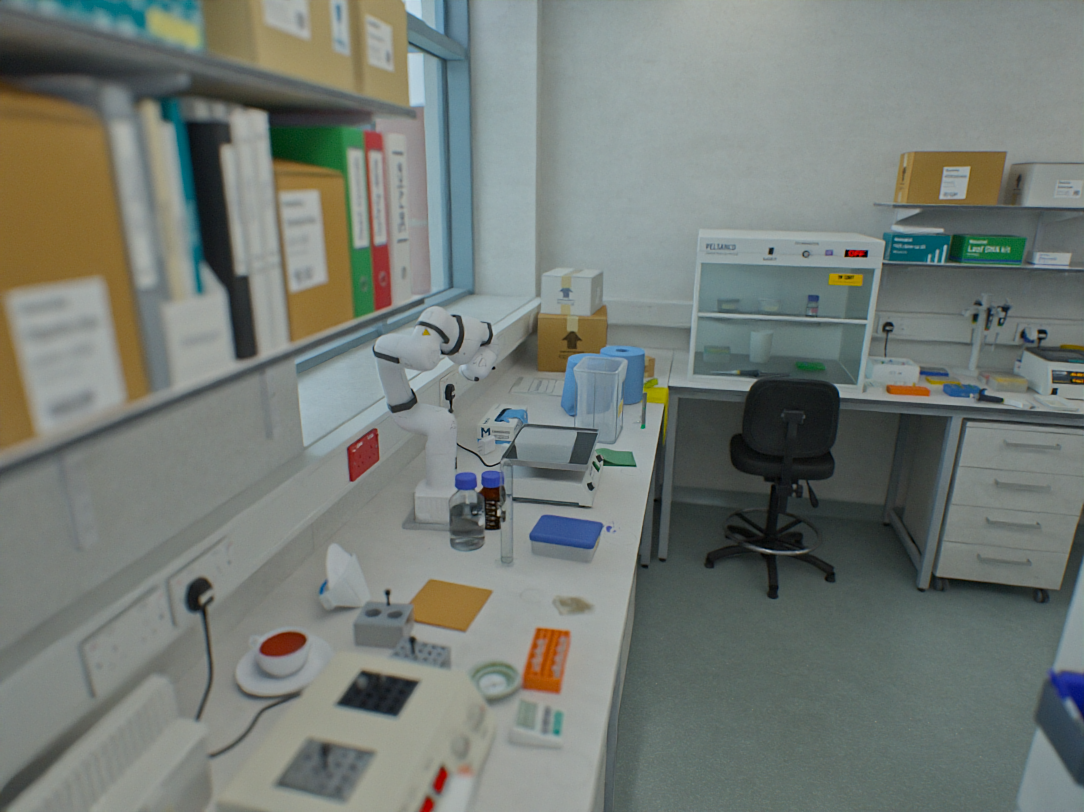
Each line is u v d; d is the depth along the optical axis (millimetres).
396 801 858
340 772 897
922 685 2572
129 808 831
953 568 3105
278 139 1094
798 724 2376
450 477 1783
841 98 3280
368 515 1844
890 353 3571
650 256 3674
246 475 1376
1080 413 2782
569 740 1106
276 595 1482
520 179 3577
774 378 2898
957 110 3200
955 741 2312
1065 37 3038
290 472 1455
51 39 602
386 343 1663
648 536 3276
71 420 634
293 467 1480
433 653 1228
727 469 3914
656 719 2389
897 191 3240
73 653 936
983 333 3400
